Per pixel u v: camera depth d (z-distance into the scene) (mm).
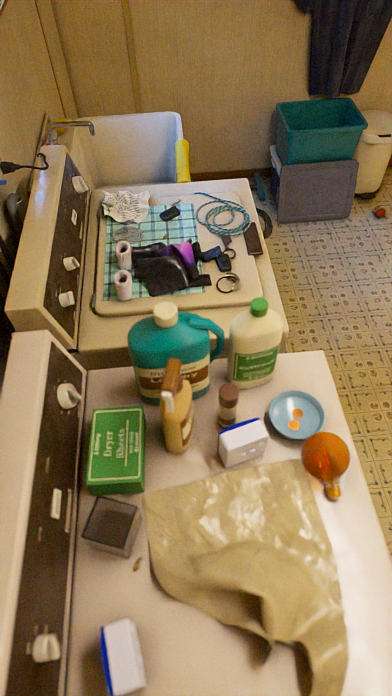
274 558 782
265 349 914
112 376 1060
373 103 2787
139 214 1384
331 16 2351
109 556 823
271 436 957
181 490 888
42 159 1332
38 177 1276
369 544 823
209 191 1490
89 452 879
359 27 2351
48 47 2068
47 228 1137
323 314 2356
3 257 1316
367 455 1885
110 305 1169
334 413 986
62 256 1163
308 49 2510
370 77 2661
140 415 925
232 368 972
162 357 858
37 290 1007
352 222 2799
